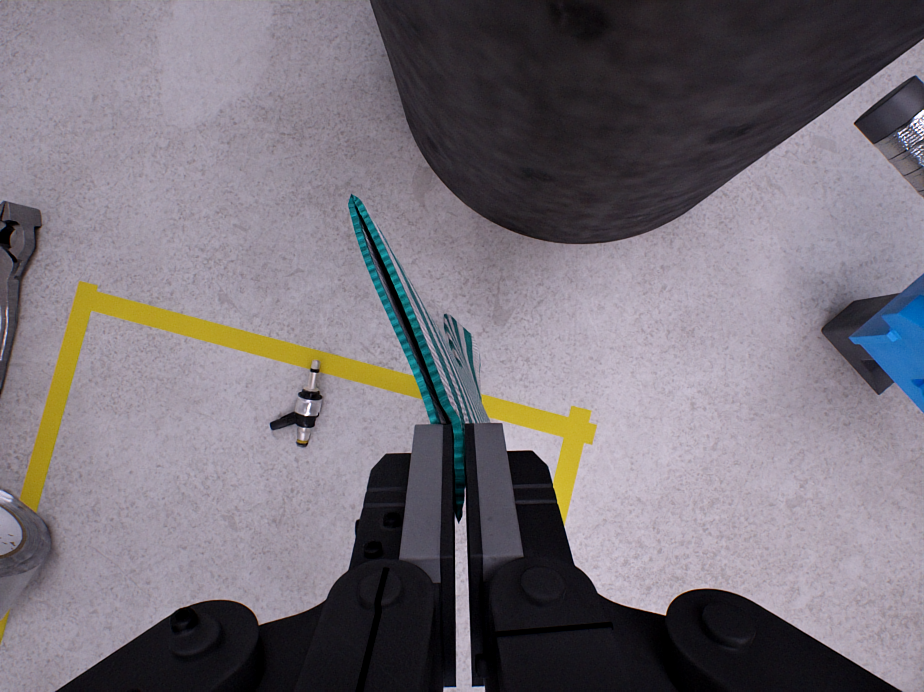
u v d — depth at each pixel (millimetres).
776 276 512
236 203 532
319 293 526
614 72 221
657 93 231
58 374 531
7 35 546
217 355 527
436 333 164
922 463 502
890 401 505
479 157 377
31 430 530
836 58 211
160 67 540
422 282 523
